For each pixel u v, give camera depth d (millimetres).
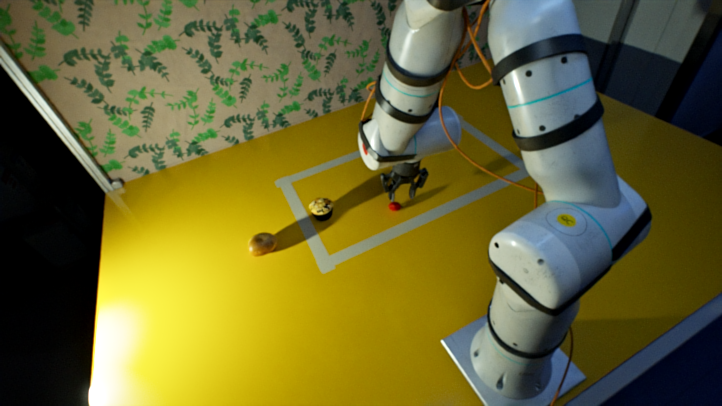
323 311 893
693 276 867
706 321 791
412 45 515
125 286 1006
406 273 950
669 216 1003
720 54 1729
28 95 1057
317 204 1089
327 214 1093
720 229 956
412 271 952
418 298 894
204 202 1232
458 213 1085
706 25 1588
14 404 1572
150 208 1236
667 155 1183
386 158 728
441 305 874
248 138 1484
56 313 1892
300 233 1087
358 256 1005
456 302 876
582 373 725
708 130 2232
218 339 865
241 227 1129
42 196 1854
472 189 1154
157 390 792
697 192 1057
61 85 1102
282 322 882
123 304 963
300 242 1062
